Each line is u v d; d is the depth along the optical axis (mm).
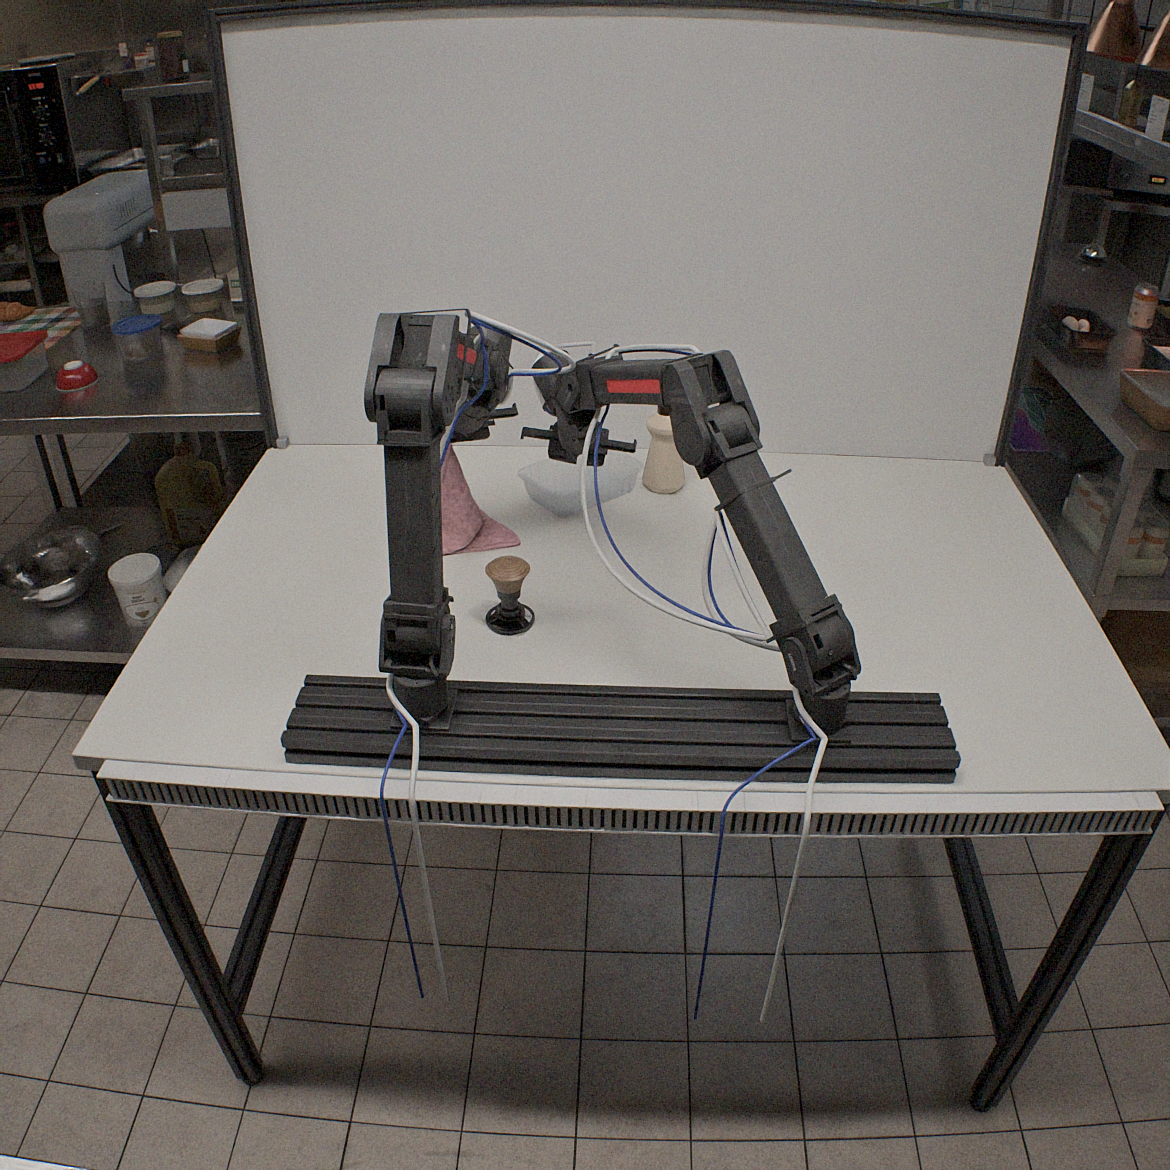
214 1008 1502
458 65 1448
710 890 2045
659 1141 1587
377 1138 1585
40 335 2099
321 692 1200
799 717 1131
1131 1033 1708
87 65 4033
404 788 1129
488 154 1529
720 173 1529
